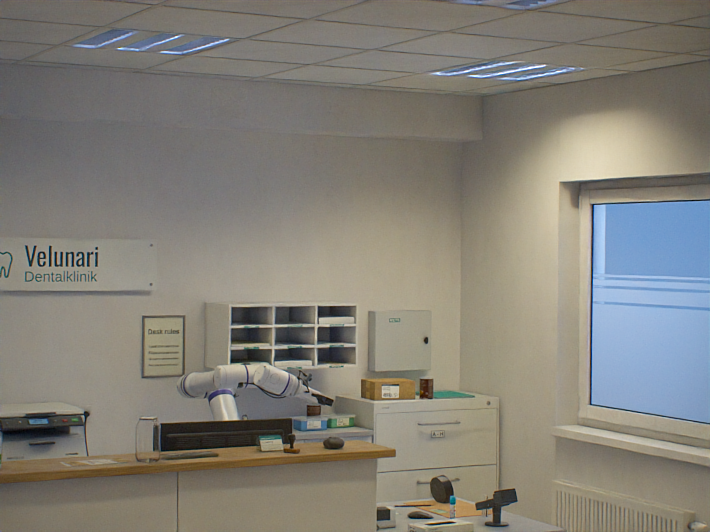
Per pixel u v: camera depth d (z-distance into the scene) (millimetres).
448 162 8301
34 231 7188
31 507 4873
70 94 7039
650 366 7070
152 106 7234
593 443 7248
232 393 6754
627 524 6857
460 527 5579
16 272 7118
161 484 5087
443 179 8287
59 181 7243
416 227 8208
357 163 8026
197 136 7583
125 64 6888
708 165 6521
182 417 7564
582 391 7506
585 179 7315
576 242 7571
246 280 7723
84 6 5243
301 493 5341
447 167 8299
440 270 8286
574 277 7568
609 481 7134
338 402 7935
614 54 6365
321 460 5255
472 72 7054
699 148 6574
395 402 7641
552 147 7565
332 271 7962
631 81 7000
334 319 7615
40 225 7201
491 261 8065
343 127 7735
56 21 5600
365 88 7795
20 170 7152
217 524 5187
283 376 6156
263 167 7761
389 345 8036
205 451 5203
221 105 7403
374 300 8087
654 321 7045
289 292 7842
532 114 7725
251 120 7485
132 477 5037
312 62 6734
